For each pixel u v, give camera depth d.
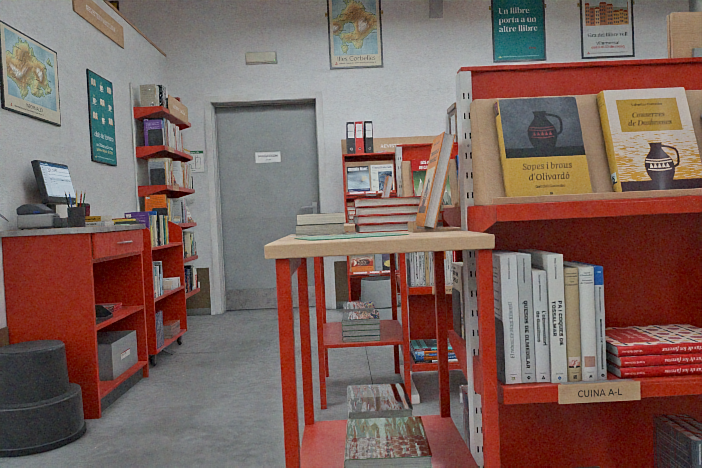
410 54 6.104
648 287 1.563
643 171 1.374
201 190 6.095
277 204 6.270
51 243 2.966
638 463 1.575
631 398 1.255
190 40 6.052
